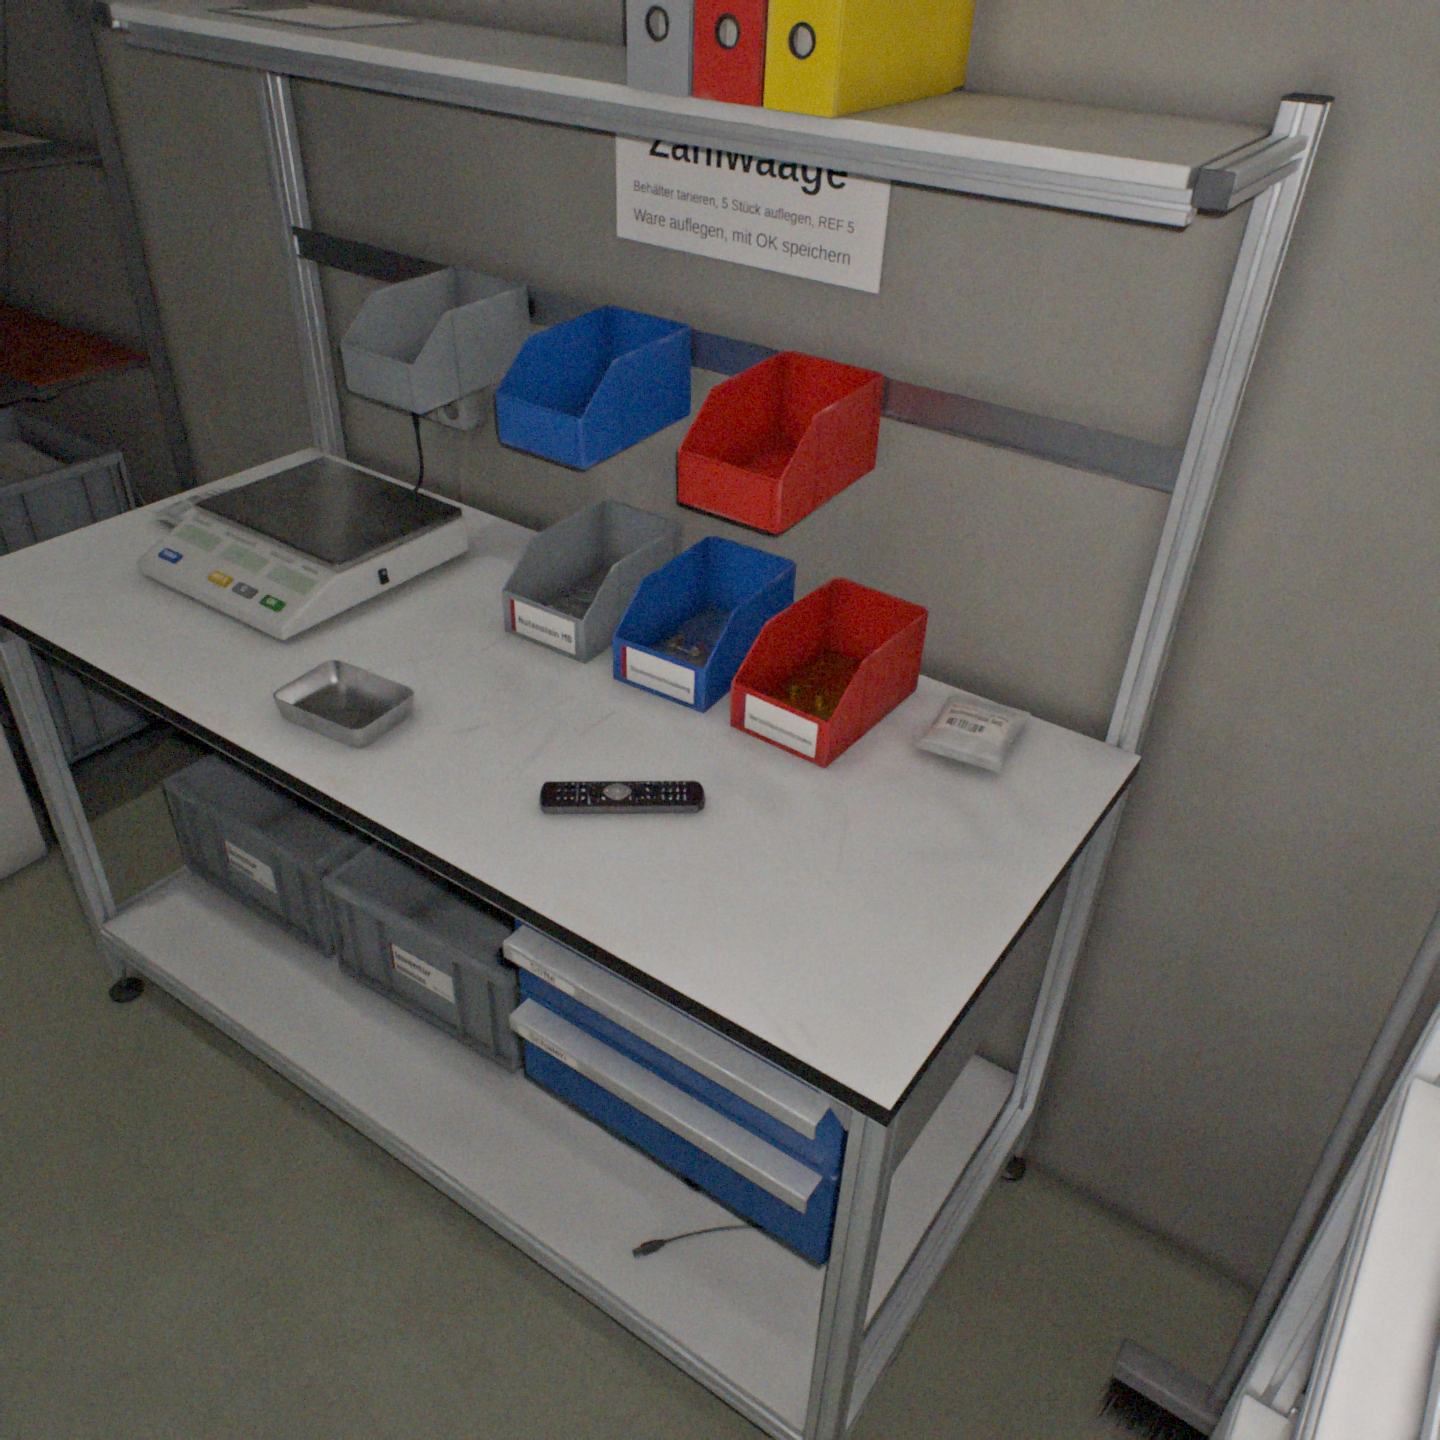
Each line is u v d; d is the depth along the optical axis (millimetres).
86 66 2187
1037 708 1673
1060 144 1084
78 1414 1719
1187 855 1642
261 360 2327
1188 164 1022
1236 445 1367
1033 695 1668
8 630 1756
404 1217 1977
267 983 2113
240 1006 2069
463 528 1910
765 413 1602
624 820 1416
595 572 1897
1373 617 1367
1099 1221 2021
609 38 1591
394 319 1801
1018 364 1469
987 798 1477
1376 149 1174
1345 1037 1631
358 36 1529
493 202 1825
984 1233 1994
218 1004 2071
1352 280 1233
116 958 2274
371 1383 1763
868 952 1255
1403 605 1343
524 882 1322
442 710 1587
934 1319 1872
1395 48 1133
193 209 2239
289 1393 1749
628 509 1830
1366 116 1168
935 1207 1804
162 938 2192
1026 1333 1860
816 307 1591
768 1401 1567
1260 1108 1764
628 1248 1731
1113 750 1571
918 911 1308
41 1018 2288
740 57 1187
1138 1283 1935
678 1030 1266
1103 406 1433
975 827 1430
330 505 1884
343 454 2293
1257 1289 1928
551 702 1613
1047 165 1077
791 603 1730
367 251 1961
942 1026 1177
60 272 2586
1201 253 1300
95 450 2587
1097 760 1552
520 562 1730
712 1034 1264
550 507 2051
